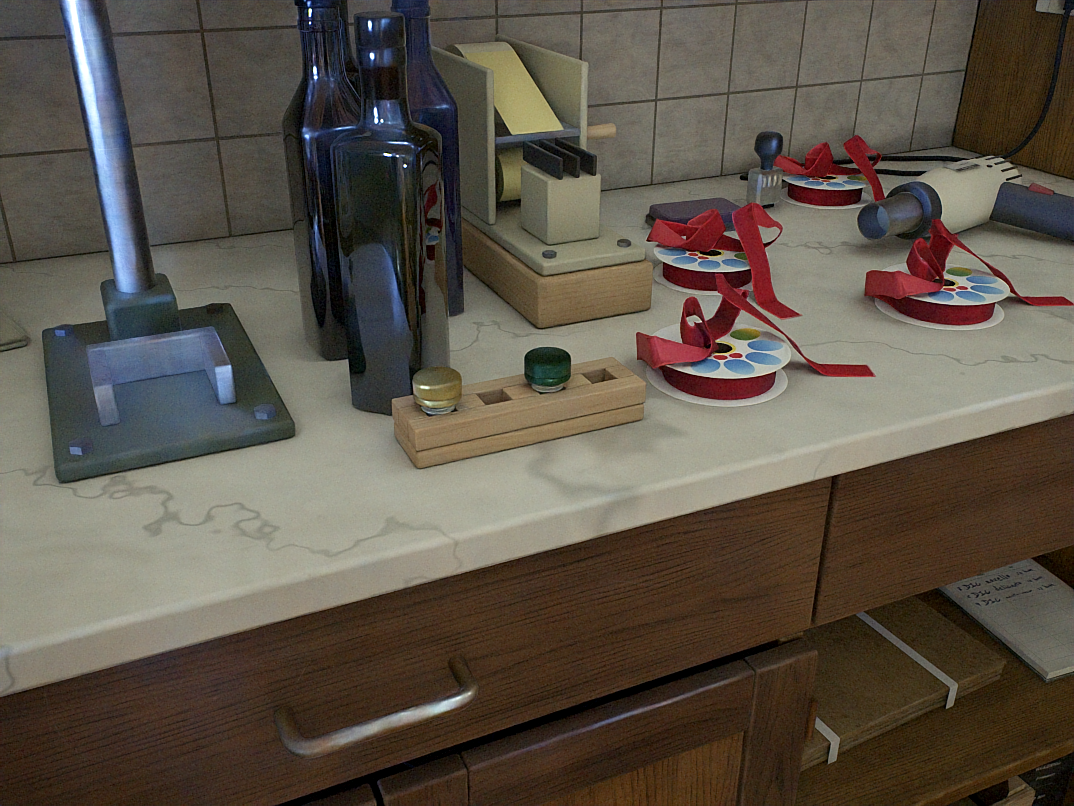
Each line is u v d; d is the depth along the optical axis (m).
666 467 0.676
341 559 0.584
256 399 0.732
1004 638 1.239
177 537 0.604
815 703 0.838
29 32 0.953
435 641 0.650
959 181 1.067
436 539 0.603
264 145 1.080
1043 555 1.408
